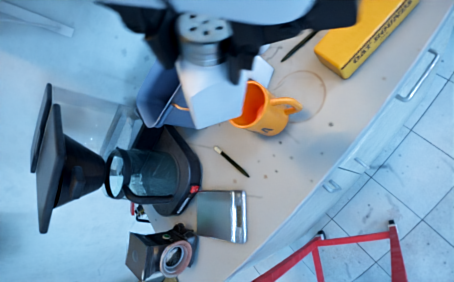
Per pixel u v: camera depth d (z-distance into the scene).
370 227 0.959
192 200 0.528
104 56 0.514
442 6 0.237
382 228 0.922
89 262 1.032
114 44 0.510
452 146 0.770
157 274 1.575
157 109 0.504
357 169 0.728
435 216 0.782
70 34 0.433
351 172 0.677
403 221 0.867
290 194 0.369
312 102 0.364
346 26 0.072
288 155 0.382
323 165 0.339
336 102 0.336
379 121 0.463
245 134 0.450
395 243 0.587
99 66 0.522
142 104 0.493
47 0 0.370
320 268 0.911
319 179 0.340
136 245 0.418
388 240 0.896
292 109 0.354
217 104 0.171
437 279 0.730
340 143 0.325
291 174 0.373
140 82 0.618
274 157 0.399
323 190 0.556
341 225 1.051
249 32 0.085
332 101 0.341
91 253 0.994
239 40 0.093
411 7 0.256
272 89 0.420
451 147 0.772
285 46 0.411
